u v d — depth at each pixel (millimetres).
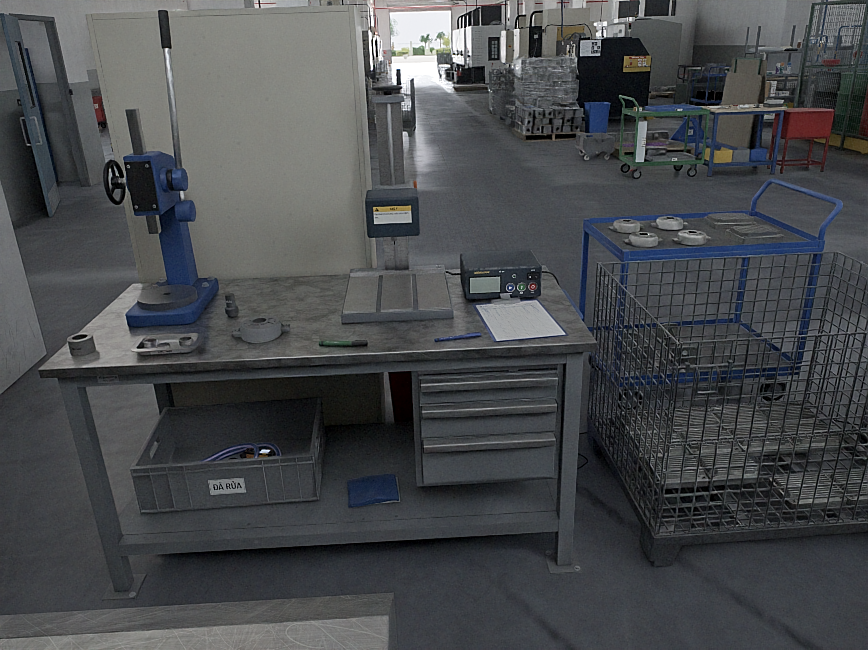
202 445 2705
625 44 13881
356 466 2565
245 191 2520
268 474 2325
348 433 2786
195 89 2379
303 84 2390
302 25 2319
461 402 2062
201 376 1987
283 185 2518
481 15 29374
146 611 697
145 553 2215
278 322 2082
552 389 2059
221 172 2490
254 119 2426
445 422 2084
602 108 12092
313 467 2317
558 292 2374
